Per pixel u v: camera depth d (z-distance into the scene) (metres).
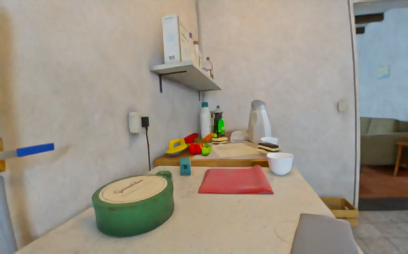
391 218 1.368
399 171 2.306
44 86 0.381
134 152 0.699
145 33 0.816
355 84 1.499
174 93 1.129
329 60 1.543
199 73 0.975
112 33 0.604
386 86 2.735
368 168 2.577
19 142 0.327
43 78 0.379
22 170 0.328
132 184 0.393
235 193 0.441
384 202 1.624
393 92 2.591
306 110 1.625
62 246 0.274
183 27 0.901
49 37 0.393
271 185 0.477
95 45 0.530
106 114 0.566
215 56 1.815
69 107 0.440
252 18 1.695
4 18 0.303
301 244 0.249
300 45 1.598
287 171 0.536
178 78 1.071
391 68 2.590
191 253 0.256
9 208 0.299
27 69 0.347
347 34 1.485
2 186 0.264
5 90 0.307
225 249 0.259
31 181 0.343
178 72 0.907
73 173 0.440
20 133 0.330
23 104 0.338
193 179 0.566
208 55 1.834
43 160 0.370
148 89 0.825
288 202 0.380
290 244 0.256
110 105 0.585
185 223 0.333
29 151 0.291
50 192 0.379
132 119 0.665
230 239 0.281
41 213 0.355
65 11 0.432
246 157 0.751
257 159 0.710
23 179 0.328
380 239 1.162
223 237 0.287
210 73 1.642
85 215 0.374
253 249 0.254
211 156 0.813
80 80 0.476
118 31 0.634
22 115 0.335
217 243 0.274
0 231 0.280
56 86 0.409
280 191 0.436
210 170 0.629
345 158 1.560
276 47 1.655
